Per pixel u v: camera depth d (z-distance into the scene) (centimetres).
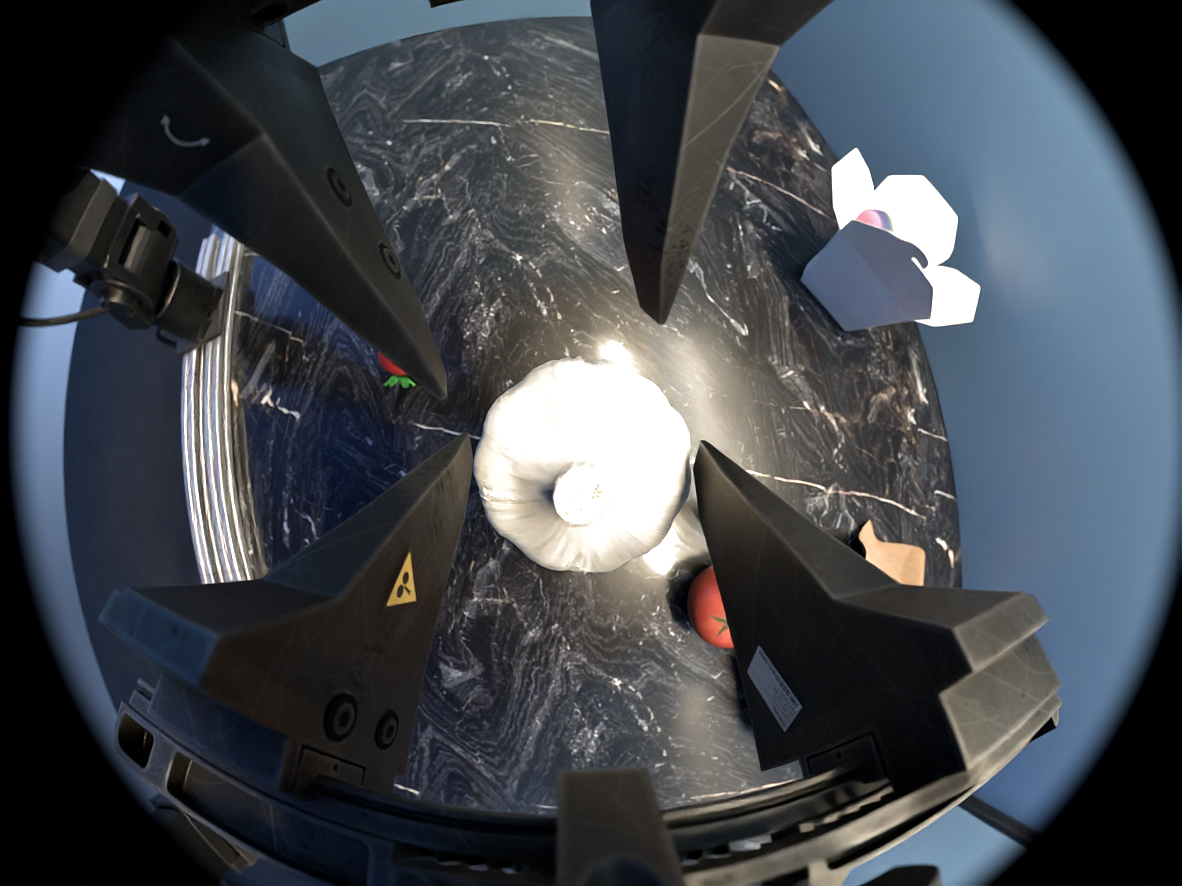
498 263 29.0
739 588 7.6
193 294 18.8
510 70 32.5
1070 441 17.9
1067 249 14.1
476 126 30.7
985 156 18.4
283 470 24.4
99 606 60.6
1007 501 26.0
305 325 26.0
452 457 8.1
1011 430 25.0
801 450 30.7
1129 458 11.3
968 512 31.7
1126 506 11.5
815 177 36.2
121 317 12.5
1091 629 13.2
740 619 7.5
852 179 23.6
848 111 31.9
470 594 25.6
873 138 30.6
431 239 28.5
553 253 29.8
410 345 5.9
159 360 84.1
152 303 14.0
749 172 34.4
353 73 29.9
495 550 26.3
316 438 25.2
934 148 23.6
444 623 25.0
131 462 76.8
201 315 20.5
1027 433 23.0
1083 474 16.5
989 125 16.1
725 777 25.9
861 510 31.0
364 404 26.2
